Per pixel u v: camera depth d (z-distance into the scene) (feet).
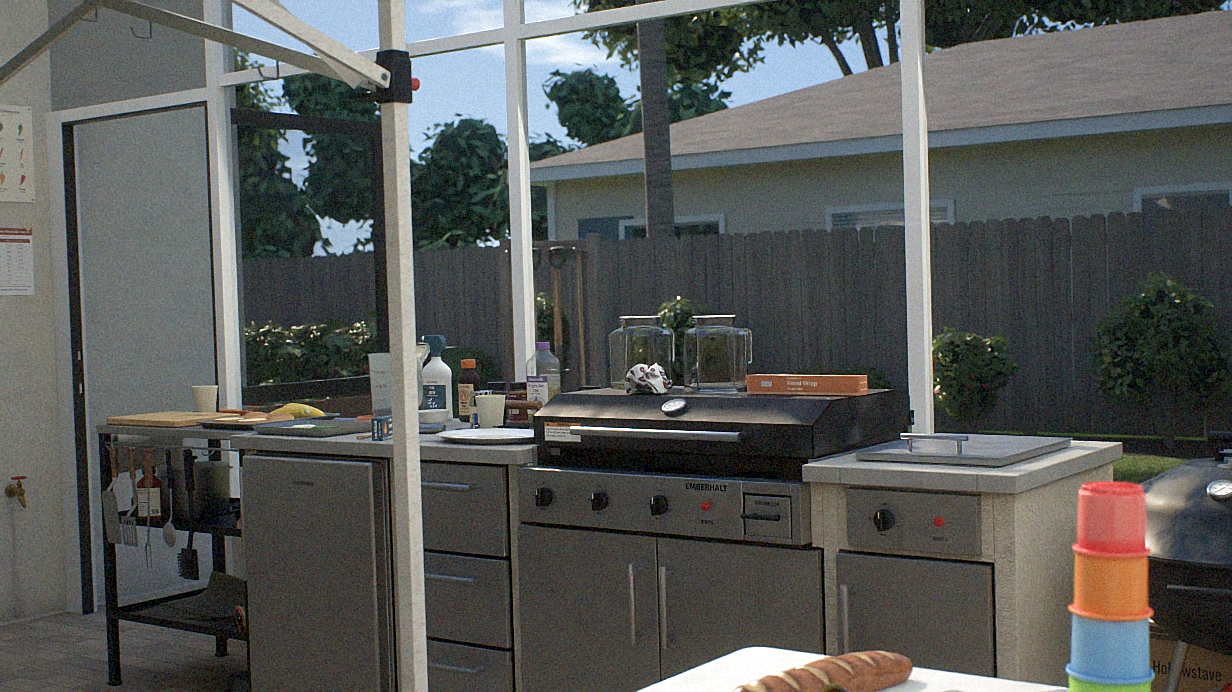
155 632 19.641
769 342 45.400
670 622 12.072
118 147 21.851
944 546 10.635
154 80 22.359
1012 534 10.416
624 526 12.205
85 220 21.405
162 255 22.464
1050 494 10.949
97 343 21.558
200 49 23.039
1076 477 11.394
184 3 22.801
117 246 21.833
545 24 15.713
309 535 14.336
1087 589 5.281
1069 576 11.265
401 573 7.802
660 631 12.135
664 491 11.955
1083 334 39.733
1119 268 39.103
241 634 15.599
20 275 20.575
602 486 12.318
